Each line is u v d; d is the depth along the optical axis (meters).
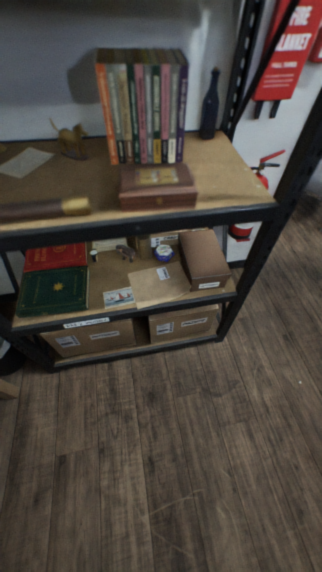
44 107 0.901
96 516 1.125
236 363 1.564
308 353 1.615
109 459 1.249
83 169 0.824
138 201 0.665
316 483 1.220
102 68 0.638
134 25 0.783
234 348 1.622
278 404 1.426
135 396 1.430
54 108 0.909
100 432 1.317
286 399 1.443
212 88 0.960
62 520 1.116
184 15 0.789
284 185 0.701
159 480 1.205
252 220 0.761
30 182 0.770
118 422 1.348
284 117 1.109
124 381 1.478
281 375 1.525
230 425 1.355
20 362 1.477
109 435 1.310
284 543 1.097
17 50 0.778
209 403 1.419
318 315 1.790
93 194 0.741
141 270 1.210
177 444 1.295
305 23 0.840
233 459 1.264
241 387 1.477
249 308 1.807
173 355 1.582
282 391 1.469
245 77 0.889
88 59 0.823
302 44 0.883
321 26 0.880
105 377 1.488
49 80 0.845
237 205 0.729
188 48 0.852
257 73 0.774
